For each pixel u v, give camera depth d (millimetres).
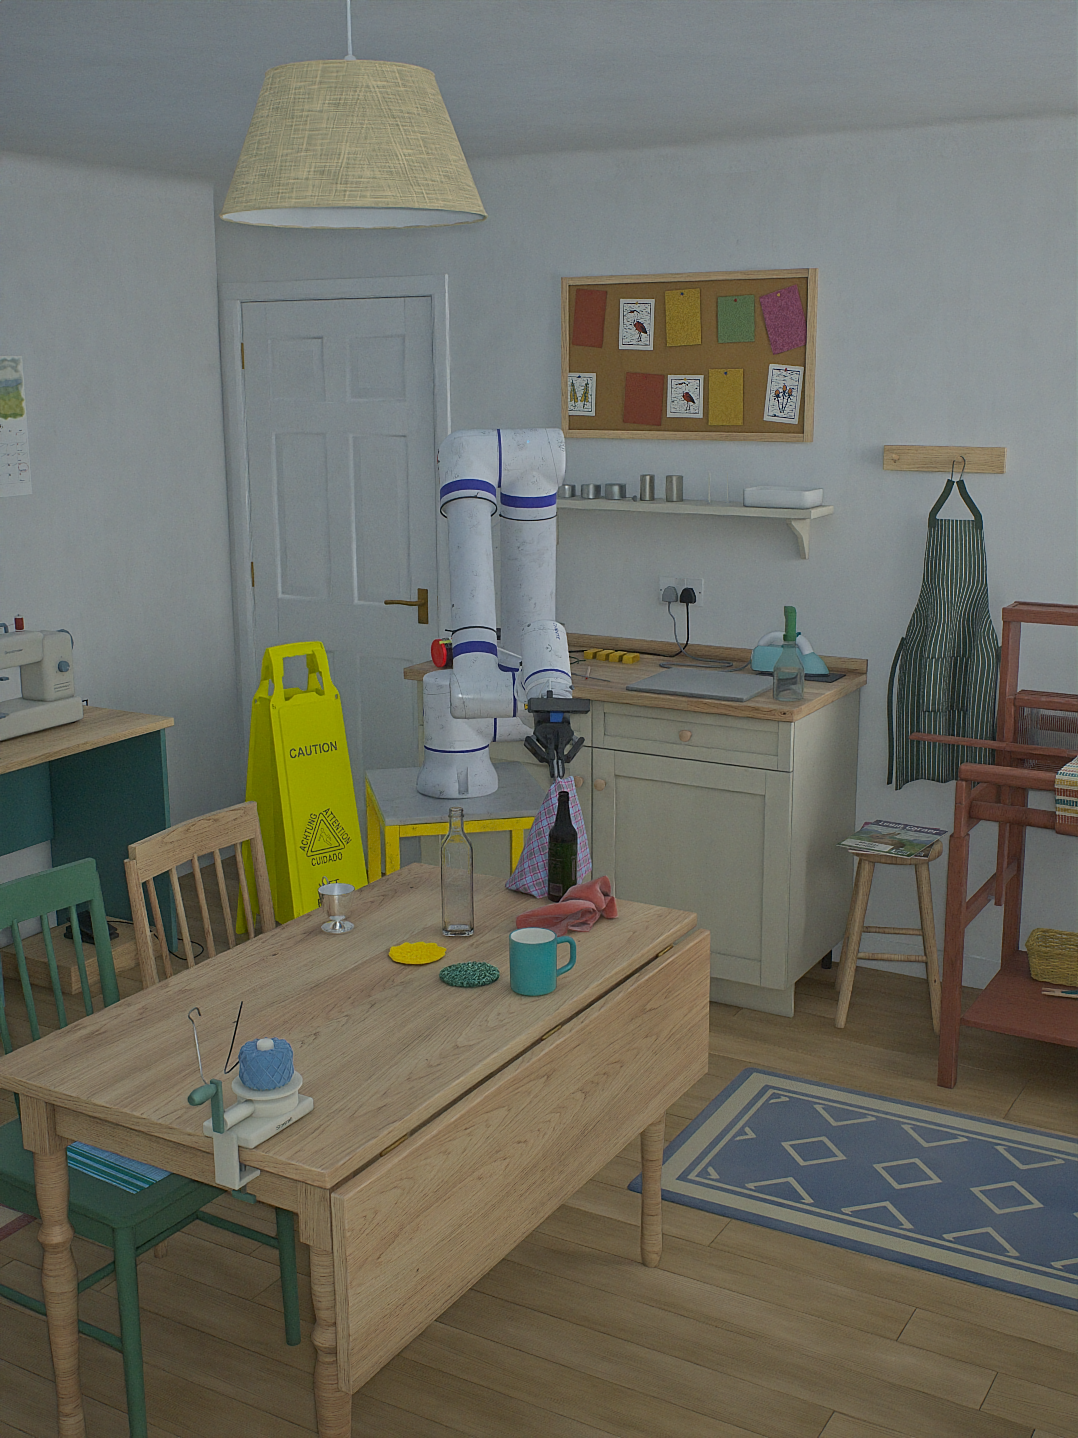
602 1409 2813
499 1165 2491
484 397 5150
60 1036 2582
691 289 4705
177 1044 2548
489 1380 2895
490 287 5062
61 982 4689
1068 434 4261
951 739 4111
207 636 5756
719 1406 2818
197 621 5703
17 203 4827
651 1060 2947
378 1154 2319
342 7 2802
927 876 4323
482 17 2893
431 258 5151
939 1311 3093
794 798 4308
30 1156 2783
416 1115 2322
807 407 4592
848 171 4423
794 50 3228
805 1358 2951
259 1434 2754
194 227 5485
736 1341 3004
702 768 4395
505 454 3613
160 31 2993
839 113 4070
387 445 5384
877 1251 3291
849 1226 3387
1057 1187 3539
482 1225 2464
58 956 4744
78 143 4515
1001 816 3866
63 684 4743
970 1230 3367
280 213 2682
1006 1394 2845
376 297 5287
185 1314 3103
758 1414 2796
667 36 3077
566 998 2719
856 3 2803
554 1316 3088
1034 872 4533
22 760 4350
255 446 5665
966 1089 4028
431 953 2916
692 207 4672
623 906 3174
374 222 2742
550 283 4952
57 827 5159
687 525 4873
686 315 4729
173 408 5488
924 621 4531
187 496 5592
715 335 4698
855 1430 2752
